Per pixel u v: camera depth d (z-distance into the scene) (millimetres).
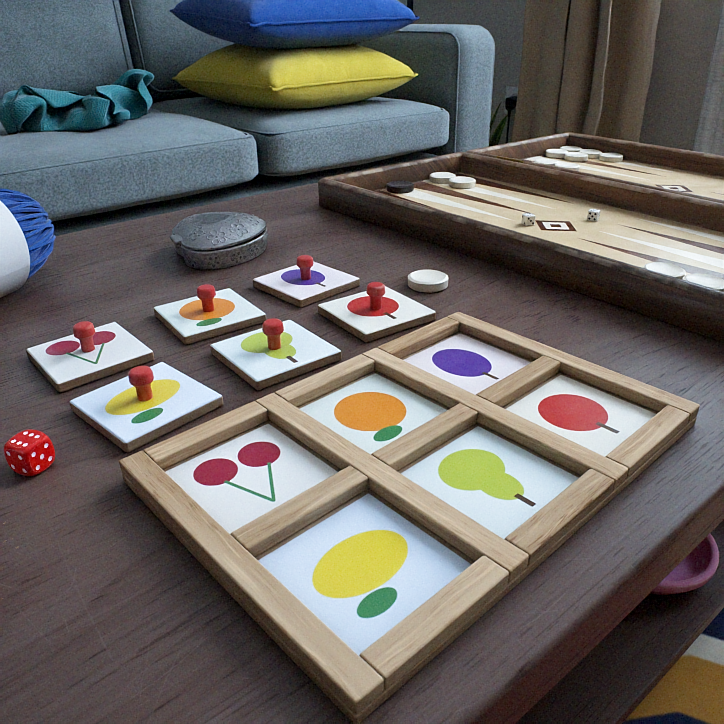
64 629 224
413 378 351
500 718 208
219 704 199
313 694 202
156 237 618
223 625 225
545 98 1904
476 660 212
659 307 435
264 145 1311
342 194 667
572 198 699
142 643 219
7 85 1456
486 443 309
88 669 210
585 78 1815
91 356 390
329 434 306
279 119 1357
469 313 453
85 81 1551
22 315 462
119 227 650
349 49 1455
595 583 239
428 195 716
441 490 280
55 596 237
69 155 1090
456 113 1618
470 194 718
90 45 1541
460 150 1664
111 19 1574
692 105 1784
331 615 222
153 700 200
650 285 436
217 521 264
